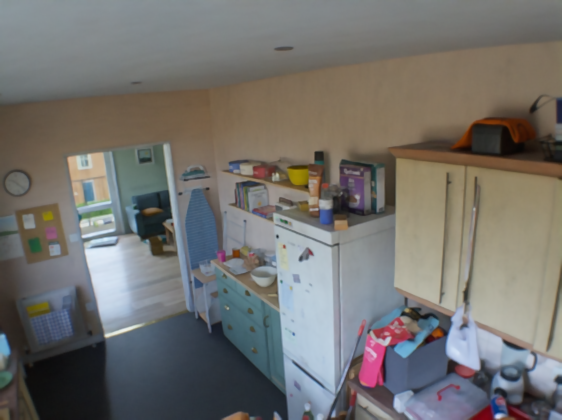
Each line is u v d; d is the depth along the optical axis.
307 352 2.414
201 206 4.510
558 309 1.378
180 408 3.180
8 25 0.762
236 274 3.625
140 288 5.529
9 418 1.844
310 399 2.505
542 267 1.429
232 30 1.149
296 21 1.080
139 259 6.649
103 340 4.221
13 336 3.676
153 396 3.331
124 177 7.940
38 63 1.330
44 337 3.550
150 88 3.464
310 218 2.254
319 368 2.332
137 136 4.072
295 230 2.255
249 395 3.316
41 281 3.766
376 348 2.020
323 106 2.829
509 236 1.527
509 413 1.627
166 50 1.415
